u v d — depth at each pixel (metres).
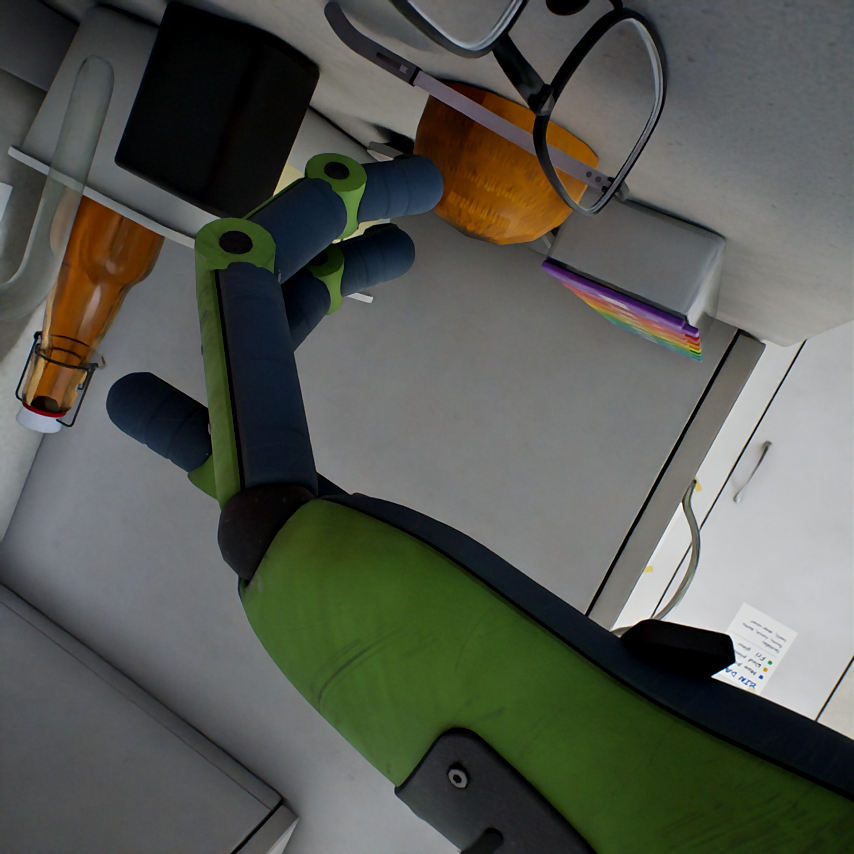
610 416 0.510
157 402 0.173
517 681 0.096
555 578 0.526
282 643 0.112
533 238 0.223
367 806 0.580
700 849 0.087
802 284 0.256
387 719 0.102
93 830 0.510
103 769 0.556
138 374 0.177
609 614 0.516
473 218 0.211
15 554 0.699
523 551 0.533
